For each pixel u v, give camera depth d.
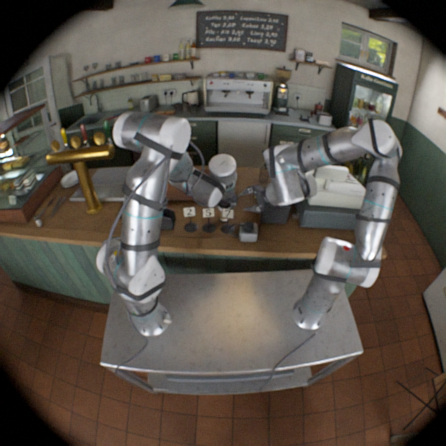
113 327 0.895
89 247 1.237
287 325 0.957
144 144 0.498
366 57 2.372
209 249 1.136
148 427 1.160
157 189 0.538
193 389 1.301
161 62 2.295
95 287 1.560
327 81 2.618
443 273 1.642
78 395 1.215
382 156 0.592
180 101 2.902
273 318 0.980
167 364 0.812
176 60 2.304
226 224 1.247
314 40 2.216
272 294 1.065
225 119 2.498
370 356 1.577
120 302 0.986
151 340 0.877
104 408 1.197
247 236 1.152
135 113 0.512
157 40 2.246
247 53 2.431
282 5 1.892
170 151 0.498
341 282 0.719
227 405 1.348
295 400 1.372
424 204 2.629
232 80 2.300
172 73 2.614
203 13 1.996
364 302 1.953
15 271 1.567
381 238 0.652
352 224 1.242
